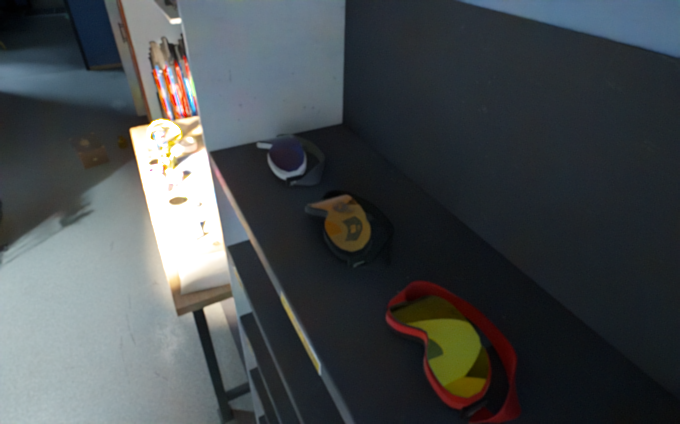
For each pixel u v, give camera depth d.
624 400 0.564
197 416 2.037
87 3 5.757
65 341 2.374
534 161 0.676
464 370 0.538
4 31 7.948
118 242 3.070
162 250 1.696
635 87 0.514
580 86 0.576
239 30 0.991
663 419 0.544
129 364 2.261
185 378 2.199
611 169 0.567
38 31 7.983
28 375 2.201
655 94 0.496
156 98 3.926
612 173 0.567
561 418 0.543
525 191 0.708
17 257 2.926
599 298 0.634
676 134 0.487
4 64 6.354
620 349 0.624
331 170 1.043
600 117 0.562
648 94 0.503
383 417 0.541
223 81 1.037
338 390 0.570
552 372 0.597
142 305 2.593
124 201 3.491
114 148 4.239
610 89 0.541
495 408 0.552
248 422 2.017
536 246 0.718
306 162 1.073
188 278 1.560
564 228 0.658
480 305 0.695
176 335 2.417
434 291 0.693
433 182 0.935
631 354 0.610
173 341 2.384
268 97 1.117
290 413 1.220
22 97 5.301
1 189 3.611
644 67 0.499
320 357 0.612
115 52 6.221
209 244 1.730
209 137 1.097
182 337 2.406
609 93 0.543
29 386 2.151
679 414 0.549
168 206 1.943
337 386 0.575
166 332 2.433
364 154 1.112
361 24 1.035
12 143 4.296
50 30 8.057
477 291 0.721
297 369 0.965
